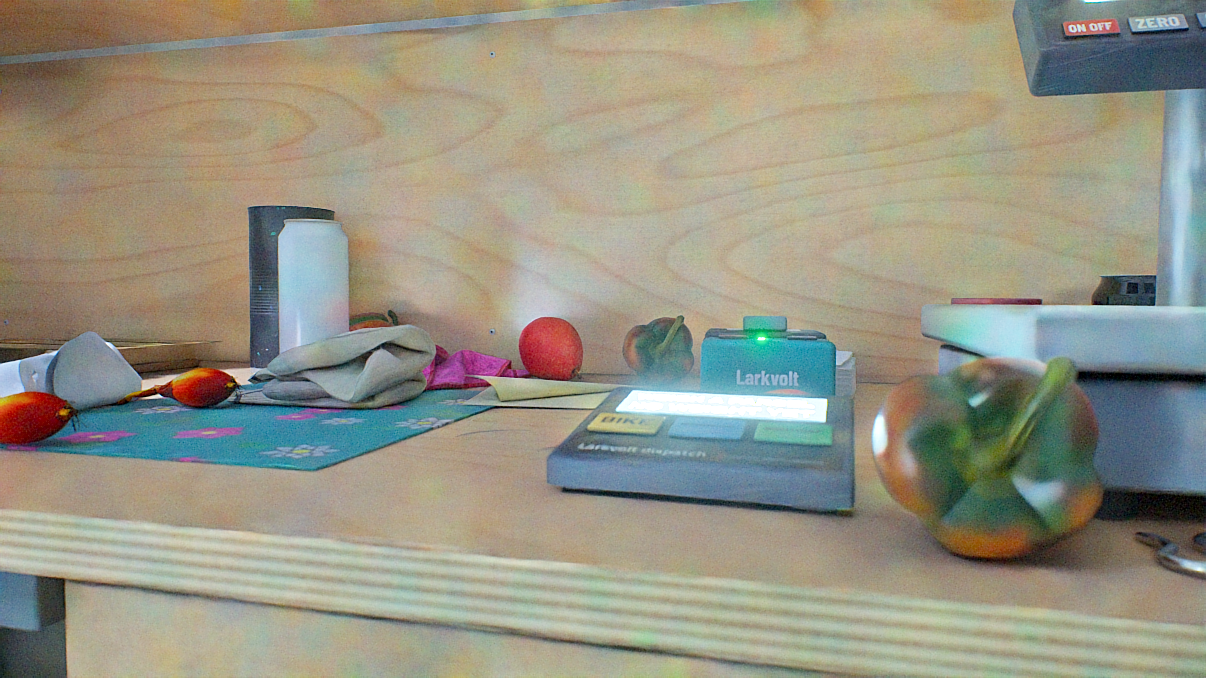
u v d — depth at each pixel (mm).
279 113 1072
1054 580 268
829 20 888
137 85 1128
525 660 309
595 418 434
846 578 268
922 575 272
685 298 944
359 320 947
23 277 1196
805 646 259
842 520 338
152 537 324
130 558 327
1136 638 235
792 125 904
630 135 952
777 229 914
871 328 893
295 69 1062
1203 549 296
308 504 357
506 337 1004
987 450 276
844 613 256
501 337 1006
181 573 321
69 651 366
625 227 959
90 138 1153
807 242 906
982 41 850
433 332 1029
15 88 1183
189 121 1108
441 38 1007
